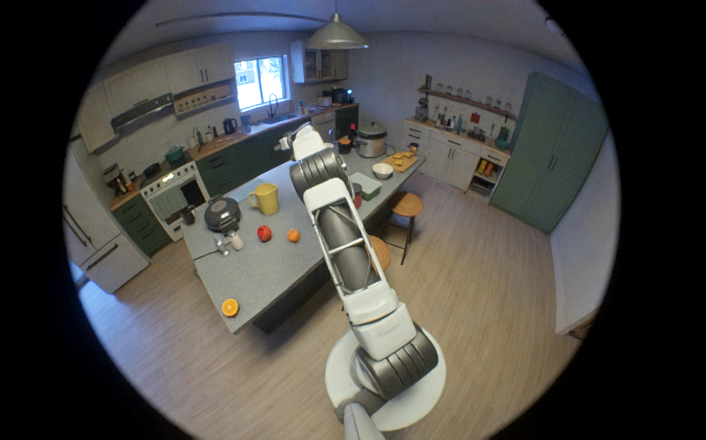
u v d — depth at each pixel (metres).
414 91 2.902
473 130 2.333
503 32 1.136
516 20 0.743
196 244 0.869
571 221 1.406
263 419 0.711
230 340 1.175
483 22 1.109
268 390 0.902
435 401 0.284
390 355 0.247
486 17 0.966
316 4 1.330
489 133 2.391
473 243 1.960
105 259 1.038
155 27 0.722
